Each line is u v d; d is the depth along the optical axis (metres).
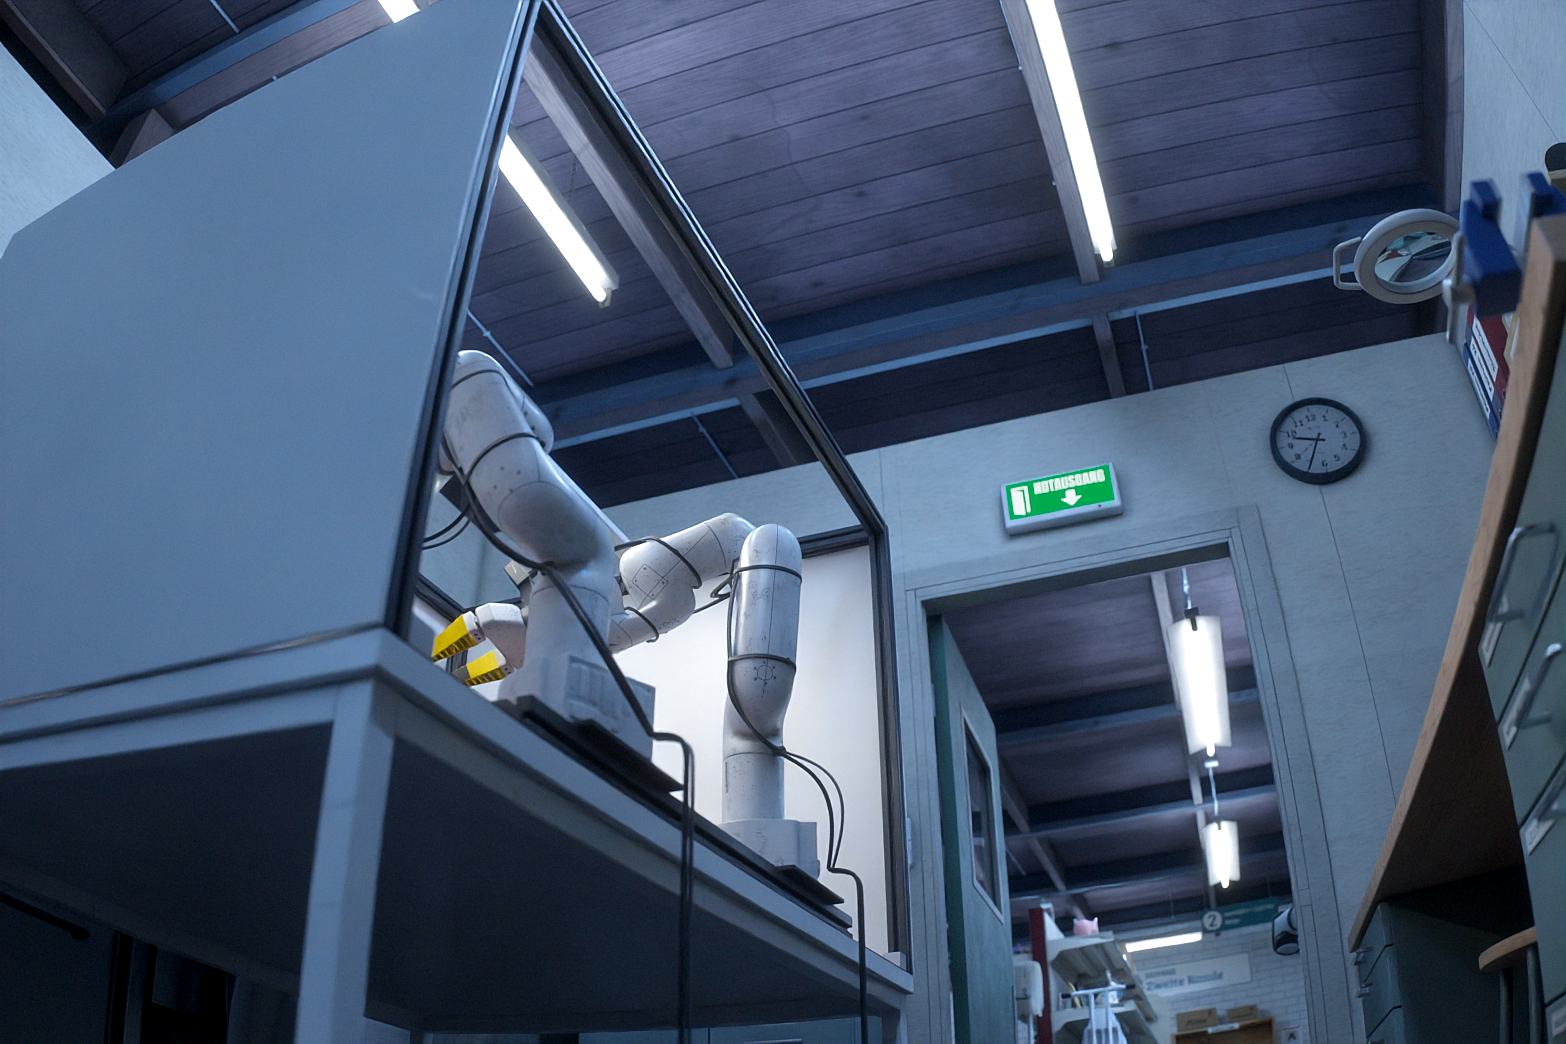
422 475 0.874
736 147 3.340
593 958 1.513
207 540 0.900
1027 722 6.581
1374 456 3.158
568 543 1.191
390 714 0.788
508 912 1.312
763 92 3.174
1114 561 3.285
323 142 1.170
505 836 1.071
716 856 1.207
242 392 0.984
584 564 1.212
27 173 2.353
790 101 3.202
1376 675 2.857
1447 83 2.792
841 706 2.052
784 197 3.508
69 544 0.986
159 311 1.131
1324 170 3.360
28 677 0.916
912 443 3.731
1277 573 3.098
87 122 2.868
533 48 2.828
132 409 1.054
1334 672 2.905
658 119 3.246
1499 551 0.951
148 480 0.979
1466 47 2.364
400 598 0.818
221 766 0.938
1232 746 7.291
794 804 1.990
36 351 1.227
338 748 0.760
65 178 2.481
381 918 1.362
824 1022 2.566
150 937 1.456
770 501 3.806
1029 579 3.349
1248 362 4.148
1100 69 3.090
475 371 1.251
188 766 0.942
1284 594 3.062
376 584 0.799
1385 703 2.812
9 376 1.231
